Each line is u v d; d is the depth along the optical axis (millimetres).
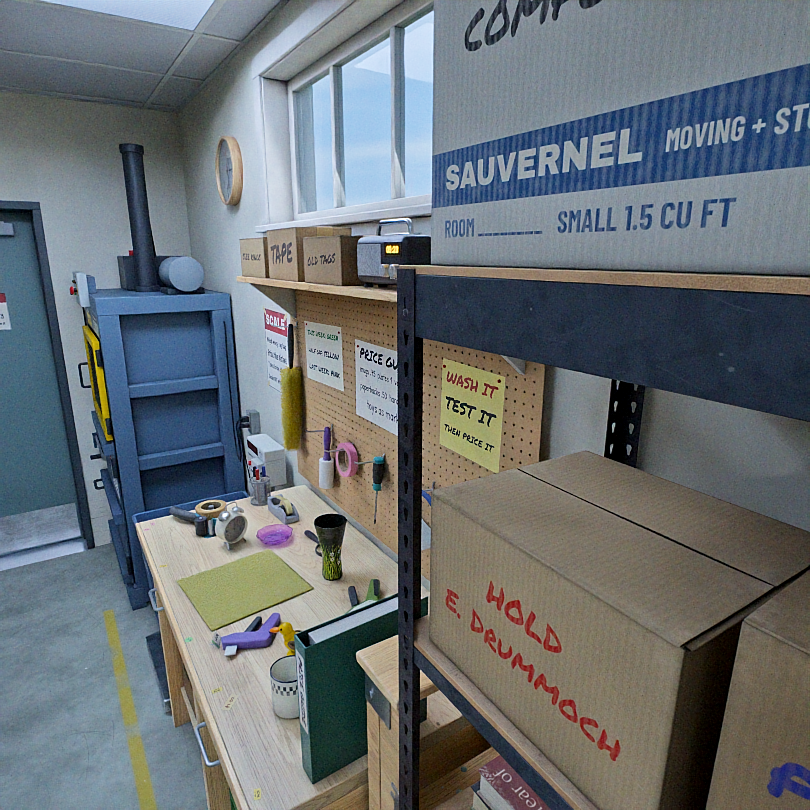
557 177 453
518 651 584
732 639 455
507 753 602
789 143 312
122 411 2699
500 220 516
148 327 2745
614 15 392
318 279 1439
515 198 495
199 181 3112
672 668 424
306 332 2013
